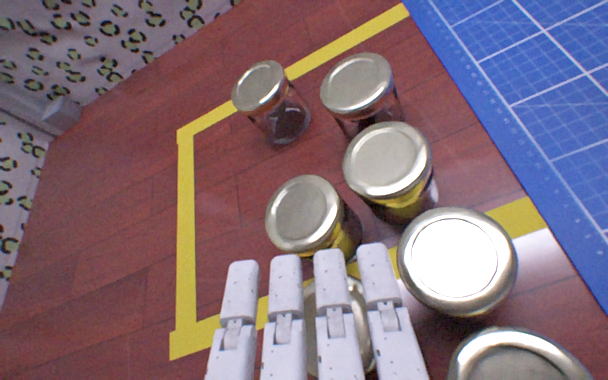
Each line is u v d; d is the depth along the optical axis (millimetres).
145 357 285
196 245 314
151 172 397
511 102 232
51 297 381
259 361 238
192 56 471
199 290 290
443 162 239
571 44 231
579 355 166
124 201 396
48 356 341
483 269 147
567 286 179
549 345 126
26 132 540
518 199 207
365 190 189
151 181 389
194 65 458
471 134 239
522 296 186
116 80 539
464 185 226
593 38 226
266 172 313
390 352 108
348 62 239
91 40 477
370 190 187
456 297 146
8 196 478
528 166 210
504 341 132
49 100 544
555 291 180
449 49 275
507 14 264
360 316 162
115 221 387
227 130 365
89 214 418
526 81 234
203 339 267
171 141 405
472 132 239
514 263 142
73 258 394
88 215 419
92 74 521
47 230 448
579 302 174
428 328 200
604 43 221
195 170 361
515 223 202
